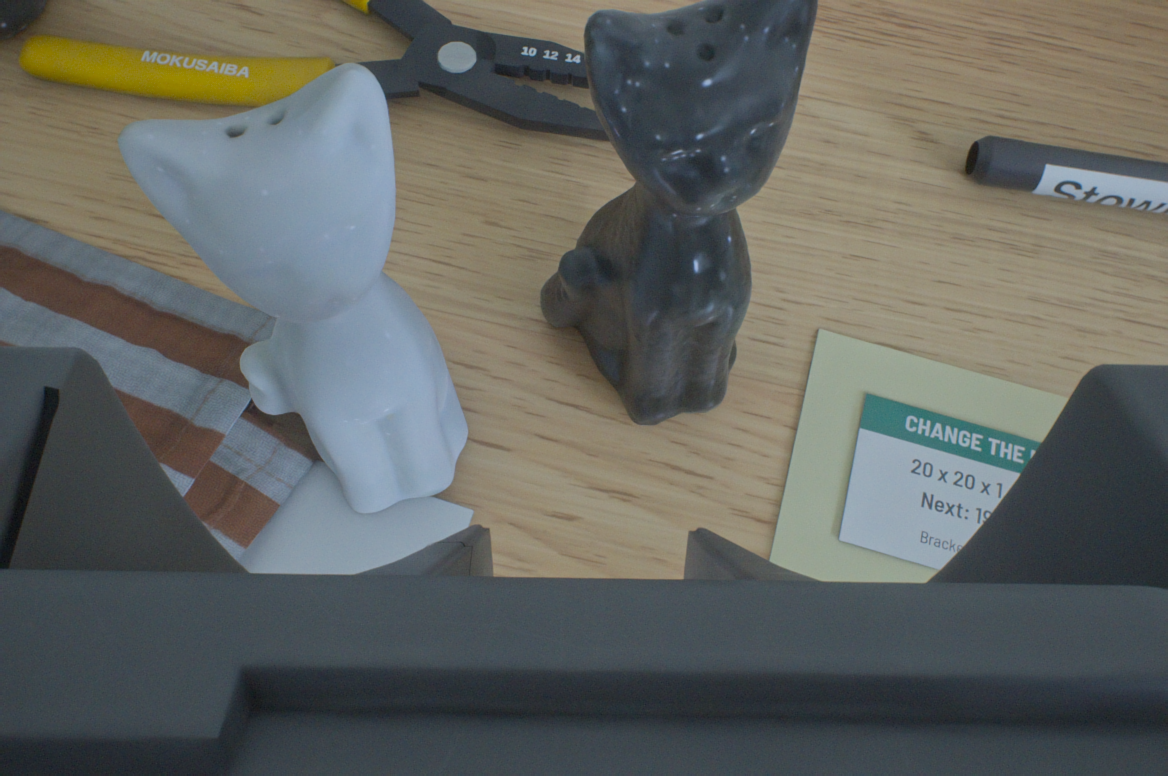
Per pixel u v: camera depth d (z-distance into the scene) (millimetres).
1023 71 297
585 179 272
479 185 269
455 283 256
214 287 251
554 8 298
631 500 233
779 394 247
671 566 227
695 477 236
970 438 243
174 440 222
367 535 224
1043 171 267
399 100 280
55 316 237
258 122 145
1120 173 266
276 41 287
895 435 242
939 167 280
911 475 238
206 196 141
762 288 260
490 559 147
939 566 229
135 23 287
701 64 153
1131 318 262
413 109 279
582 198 269
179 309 245
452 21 294
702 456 239
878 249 267
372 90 140
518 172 272
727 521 232
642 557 227
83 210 259
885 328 257
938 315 259
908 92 291
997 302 262
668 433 241
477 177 270
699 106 153
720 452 240
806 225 269
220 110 275
